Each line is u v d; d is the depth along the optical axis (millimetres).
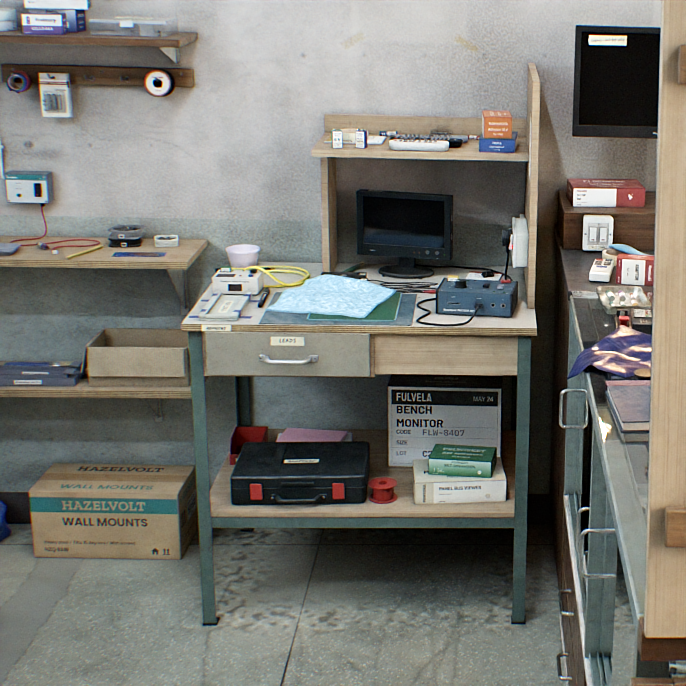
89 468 3821
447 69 3631
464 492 3416
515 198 3746
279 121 3639
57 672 3173
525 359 3261
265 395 3859
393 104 3648
